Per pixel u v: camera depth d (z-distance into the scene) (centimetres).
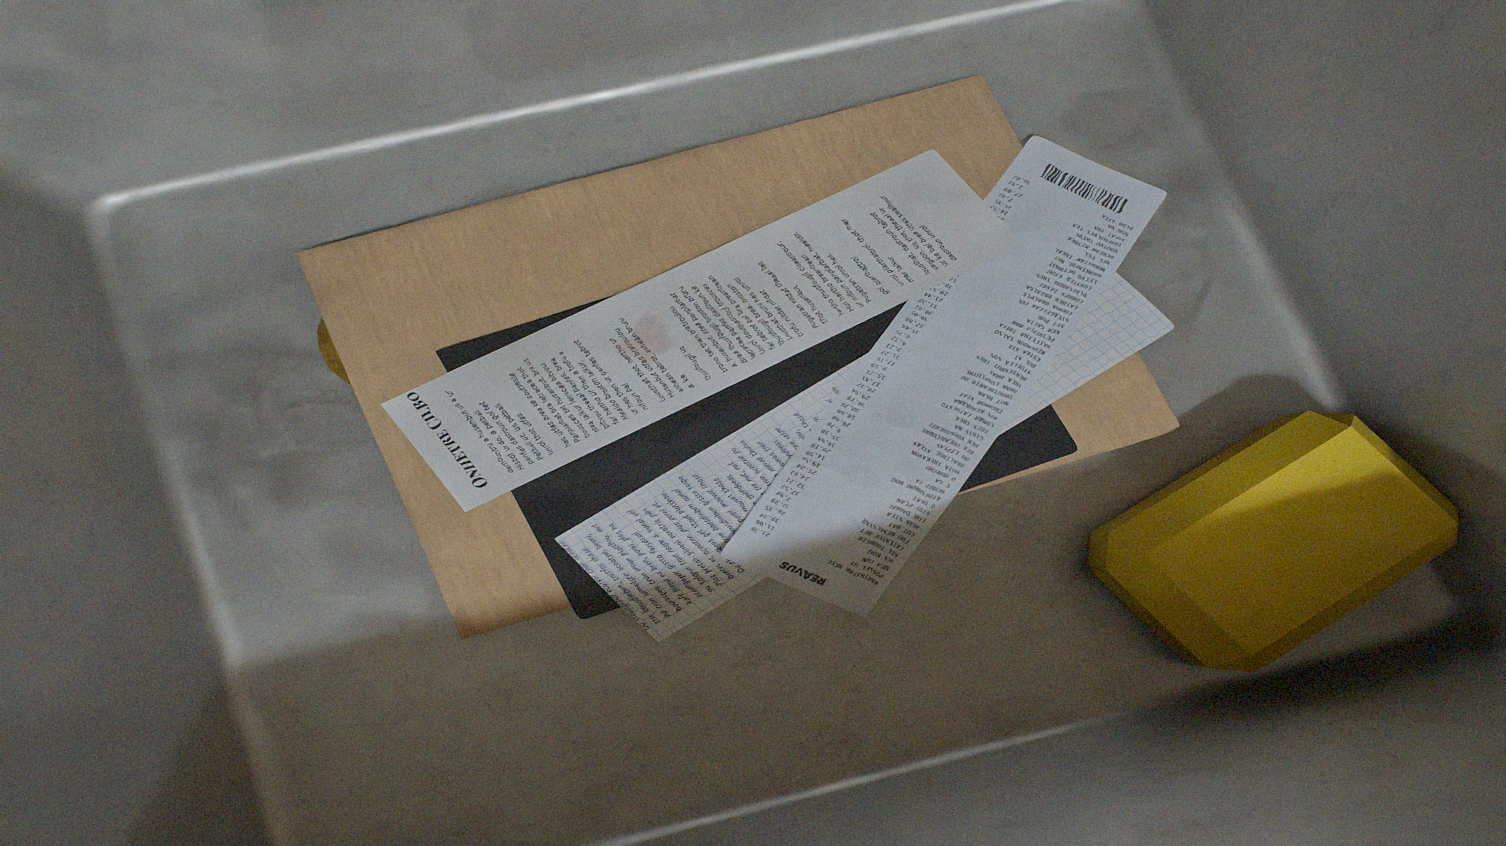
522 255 37.4
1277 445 33.5
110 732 28.8
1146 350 37.7
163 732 30.9
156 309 37.4
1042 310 37.4
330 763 34.5
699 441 36.2
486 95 37.4
